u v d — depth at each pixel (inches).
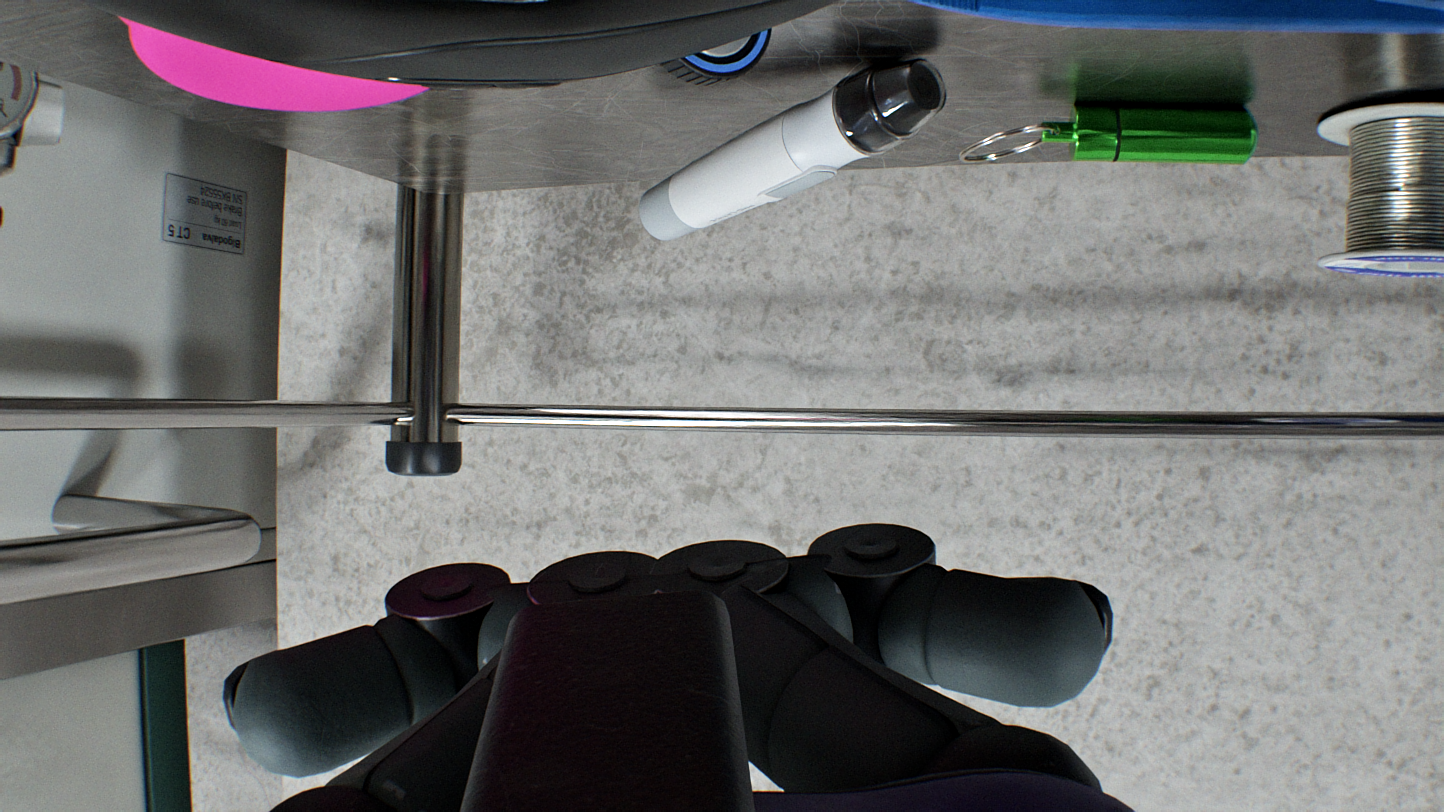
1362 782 13.84
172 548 16.05
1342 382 14.20
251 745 4.66
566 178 14.40
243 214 25.34
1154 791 14.79
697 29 4.42
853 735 3.95
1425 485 13.77
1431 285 13.83
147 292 22.50
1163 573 14.91
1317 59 8.47
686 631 2.57
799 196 16.82
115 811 22.00
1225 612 14.60
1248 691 14.44
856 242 16.52
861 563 5.26
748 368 16.99
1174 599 14.84
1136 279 15.18
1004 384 15.74
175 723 23.60
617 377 17.68
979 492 15.80
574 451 17.88
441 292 15.43
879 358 16.34
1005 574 15.63
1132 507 15.09
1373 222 9.81
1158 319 15.07
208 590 24.21
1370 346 14.09
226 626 24.73
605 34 4.12
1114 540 15.15
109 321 21.49
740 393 17.01
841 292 16.56
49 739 20.51
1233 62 8.73
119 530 15.41
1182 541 14.84
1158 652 14.88
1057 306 15.53
